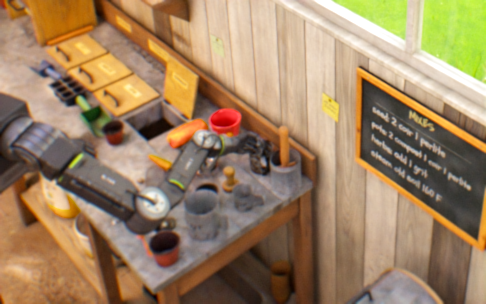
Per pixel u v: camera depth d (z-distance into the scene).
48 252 3.219
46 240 3.276
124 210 1.786
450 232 2.068
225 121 2.640
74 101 2.764
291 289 2.995
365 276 2.512
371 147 2.181
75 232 3.069
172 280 2.122
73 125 2.669
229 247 2.287
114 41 3.152
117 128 2.611
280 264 2.763
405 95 1.975
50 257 3.196
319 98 2.314
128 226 1.810
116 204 1.777
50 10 3.058
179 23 2.855
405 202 2.176
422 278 2.258
